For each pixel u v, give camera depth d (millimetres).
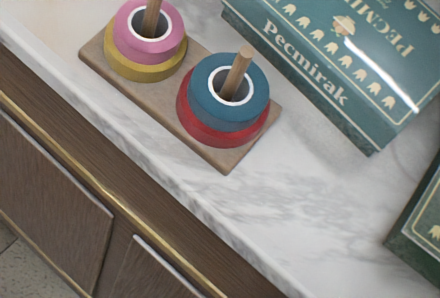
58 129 720
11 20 607
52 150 783
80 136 685
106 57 577
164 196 628
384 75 546
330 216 544
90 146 683
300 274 517
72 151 734
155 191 636
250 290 628
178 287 759
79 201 815
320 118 589
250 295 636
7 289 1363
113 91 582
